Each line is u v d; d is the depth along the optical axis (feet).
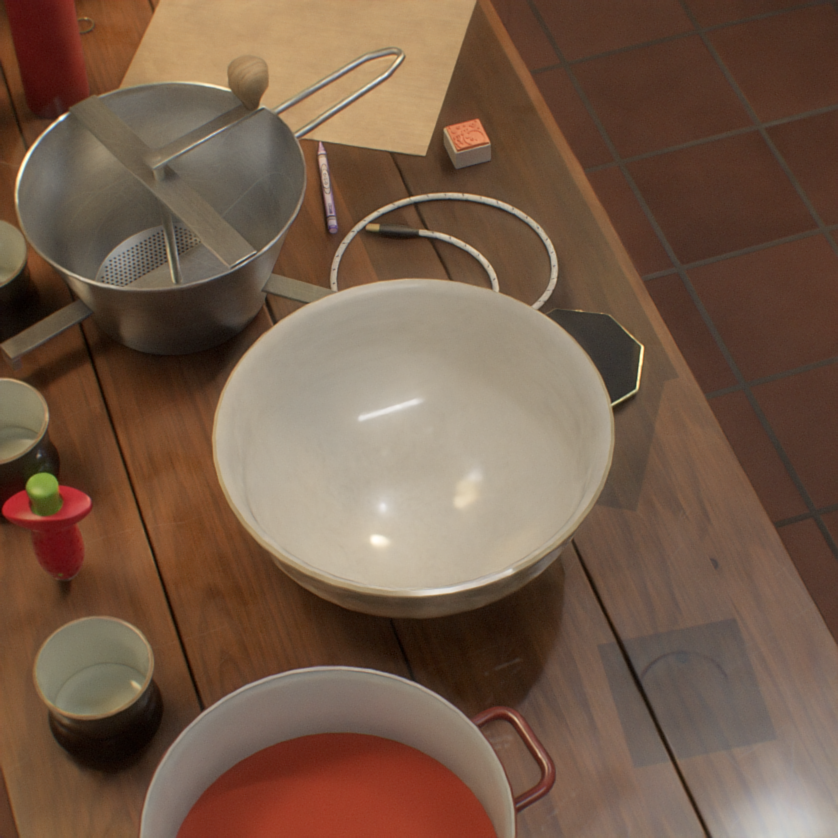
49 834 4.554
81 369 5.341
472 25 6.085
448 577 4.901
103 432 5.218
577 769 4.624
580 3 9.944
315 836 4.310
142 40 6.072
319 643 4.836
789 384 8.531
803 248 8.975
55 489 4.660
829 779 4.594
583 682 4.757
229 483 4.610
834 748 4.640
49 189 5.330
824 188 9.185
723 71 9.643
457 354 5.028
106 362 5.354
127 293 5.012
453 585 4.432
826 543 8.059
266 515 4.785
